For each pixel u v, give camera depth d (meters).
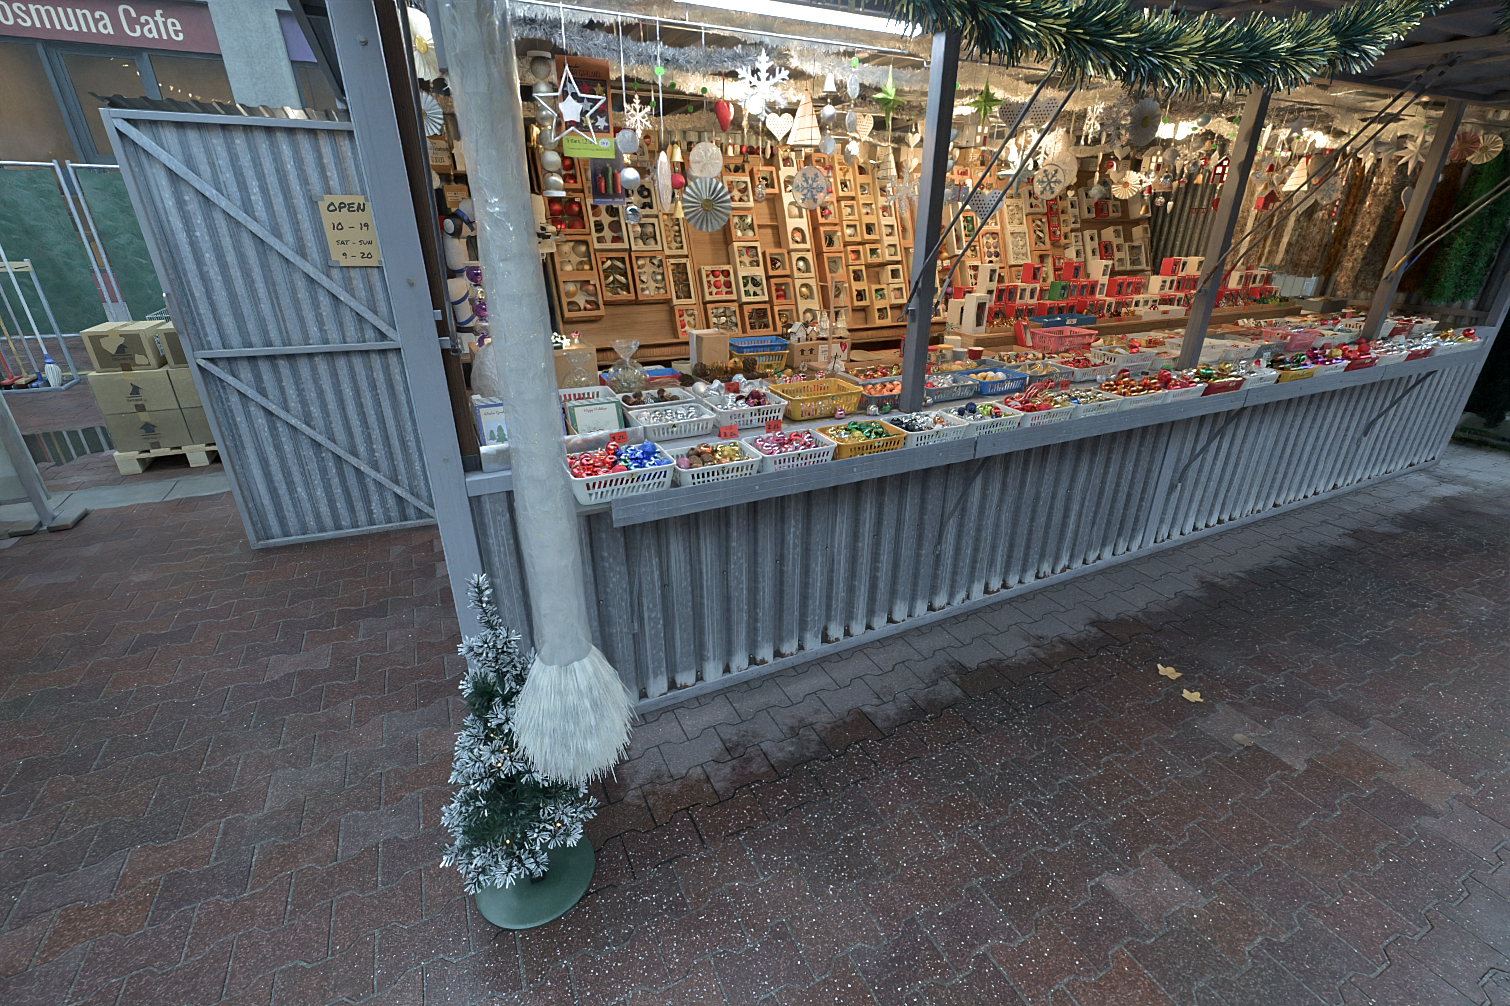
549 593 0.957
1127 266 5.750
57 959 1.573
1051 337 3.341
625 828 1.904
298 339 3.151
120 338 4.132
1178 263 4.198
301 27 2.386
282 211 2.955
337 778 2.063
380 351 3.283
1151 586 3.168
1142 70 0.807
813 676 2.530
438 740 2.211
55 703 2.366
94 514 3.789
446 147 3.530
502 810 1.536
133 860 1.807
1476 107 4.275
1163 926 1.662
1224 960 1.589
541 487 0.900
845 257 4.588
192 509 3.862
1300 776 2.111
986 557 2.890
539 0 1.689
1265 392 2.890
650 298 3.988
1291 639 2.787
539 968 1.554
